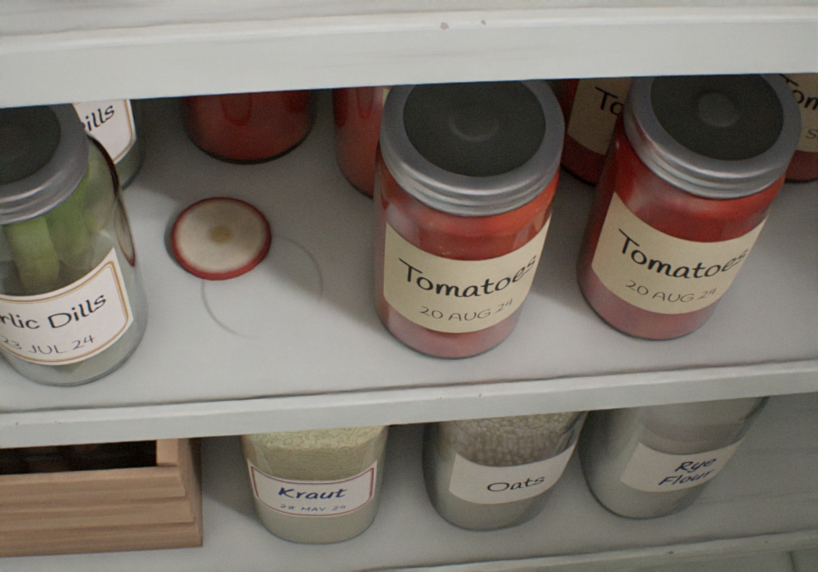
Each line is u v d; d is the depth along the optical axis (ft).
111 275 2.014
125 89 1.409
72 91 1.401
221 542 3.216
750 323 2.379
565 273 2.420
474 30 1.382
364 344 2.317
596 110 2.313
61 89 1.396
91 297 2.001
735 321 2.380
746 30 1.420
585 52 1.432
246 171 2.514
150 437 2.250
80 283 1.950
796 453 3.423
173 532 3.054
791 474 3.388
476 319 2.151
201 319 2.329
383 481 3.329
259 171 2.515
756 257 2.461
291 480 2.791
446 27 1.375
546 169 1.862
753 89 1.977
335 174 2.519
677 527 3.293
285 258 2.408
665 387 2.278
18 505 2.857
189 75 1.401
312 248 2.423
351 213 2.471
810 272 2.449
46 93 1.399
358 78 1.436
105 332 2.114
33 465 3.273
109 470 2.730
